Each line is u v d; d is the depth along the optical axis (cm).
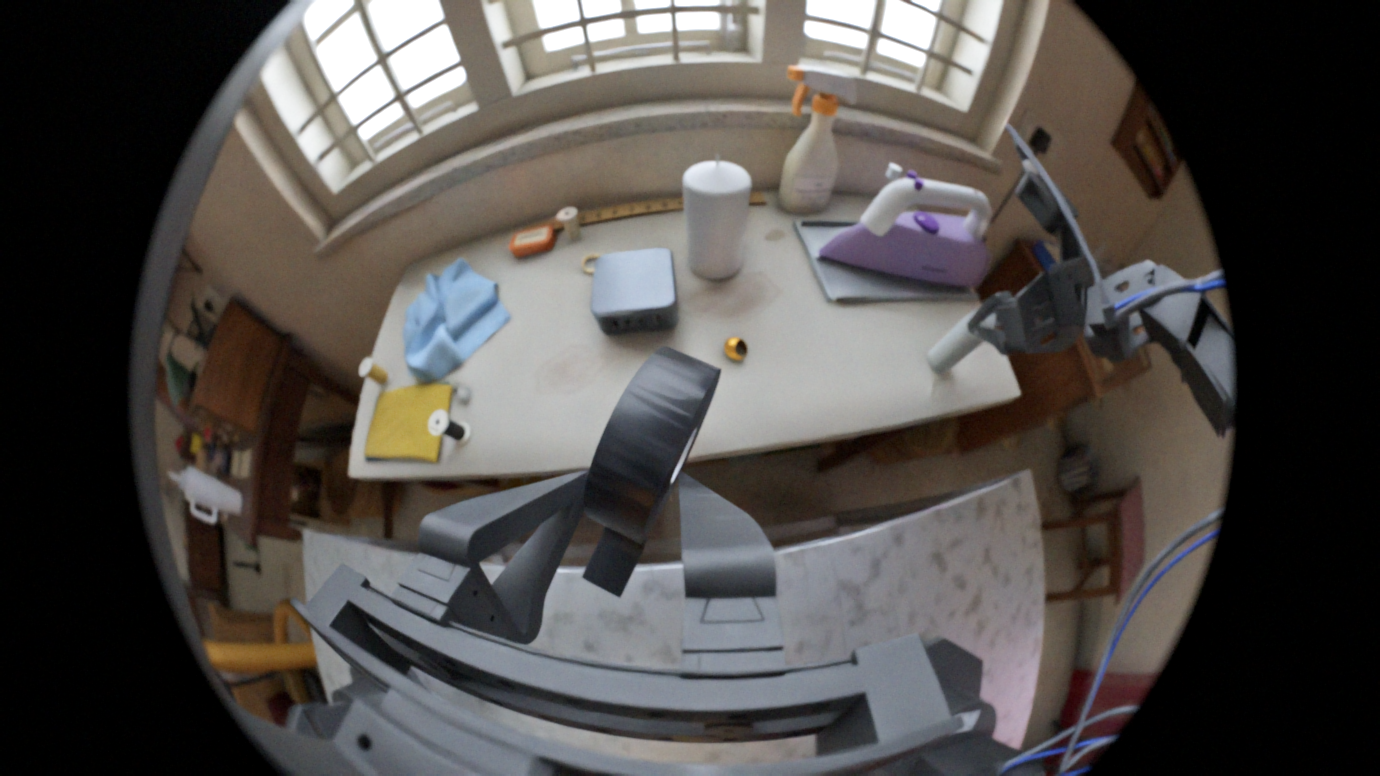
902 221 32.8
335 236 33.9
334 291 46.2
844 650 22.0
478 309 38.3
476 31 19.3
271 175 16.1
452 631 5.0
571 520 12.1
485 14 17.4
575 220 40.8
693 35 31.3
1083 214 35.8
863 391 32.9
